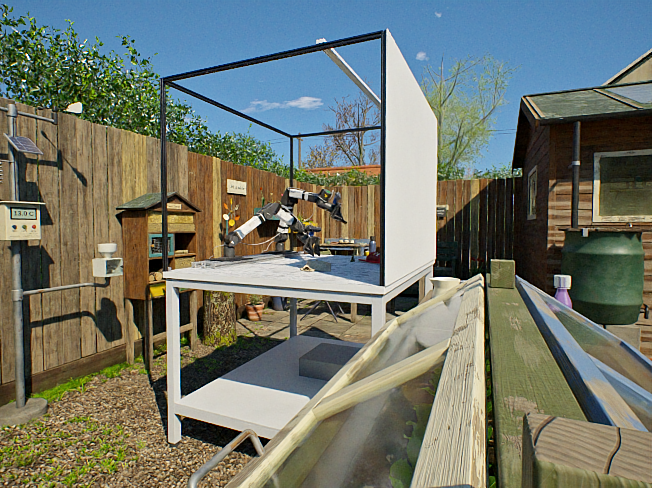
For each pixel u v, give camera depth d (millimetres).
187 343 3589
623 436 147
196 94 2079
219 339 3539
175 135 4701
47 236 2546
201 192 3932
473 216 6012
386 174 1421
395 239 1560
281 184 5489
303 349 2738
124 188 3088
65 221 2654
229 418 1776
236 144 6100
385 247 1433
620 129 3165
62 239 2637
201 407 1865
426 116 2206
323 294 1556
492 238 5918
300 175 7739
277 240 2714
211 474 1722
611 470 127
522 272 5599
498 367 390
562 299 1170
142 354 3274
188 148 5336
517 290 858
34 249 2475
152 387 2637
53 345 2593
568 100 3825
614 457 134
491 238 5923
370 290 1463
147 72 5280
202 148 5654
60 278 2629
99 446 1940
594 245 2793
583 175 3272
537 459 134
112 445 1941
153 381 2748
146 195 3175
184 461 1828
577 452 137
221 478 1704
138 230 2936
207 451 1909
